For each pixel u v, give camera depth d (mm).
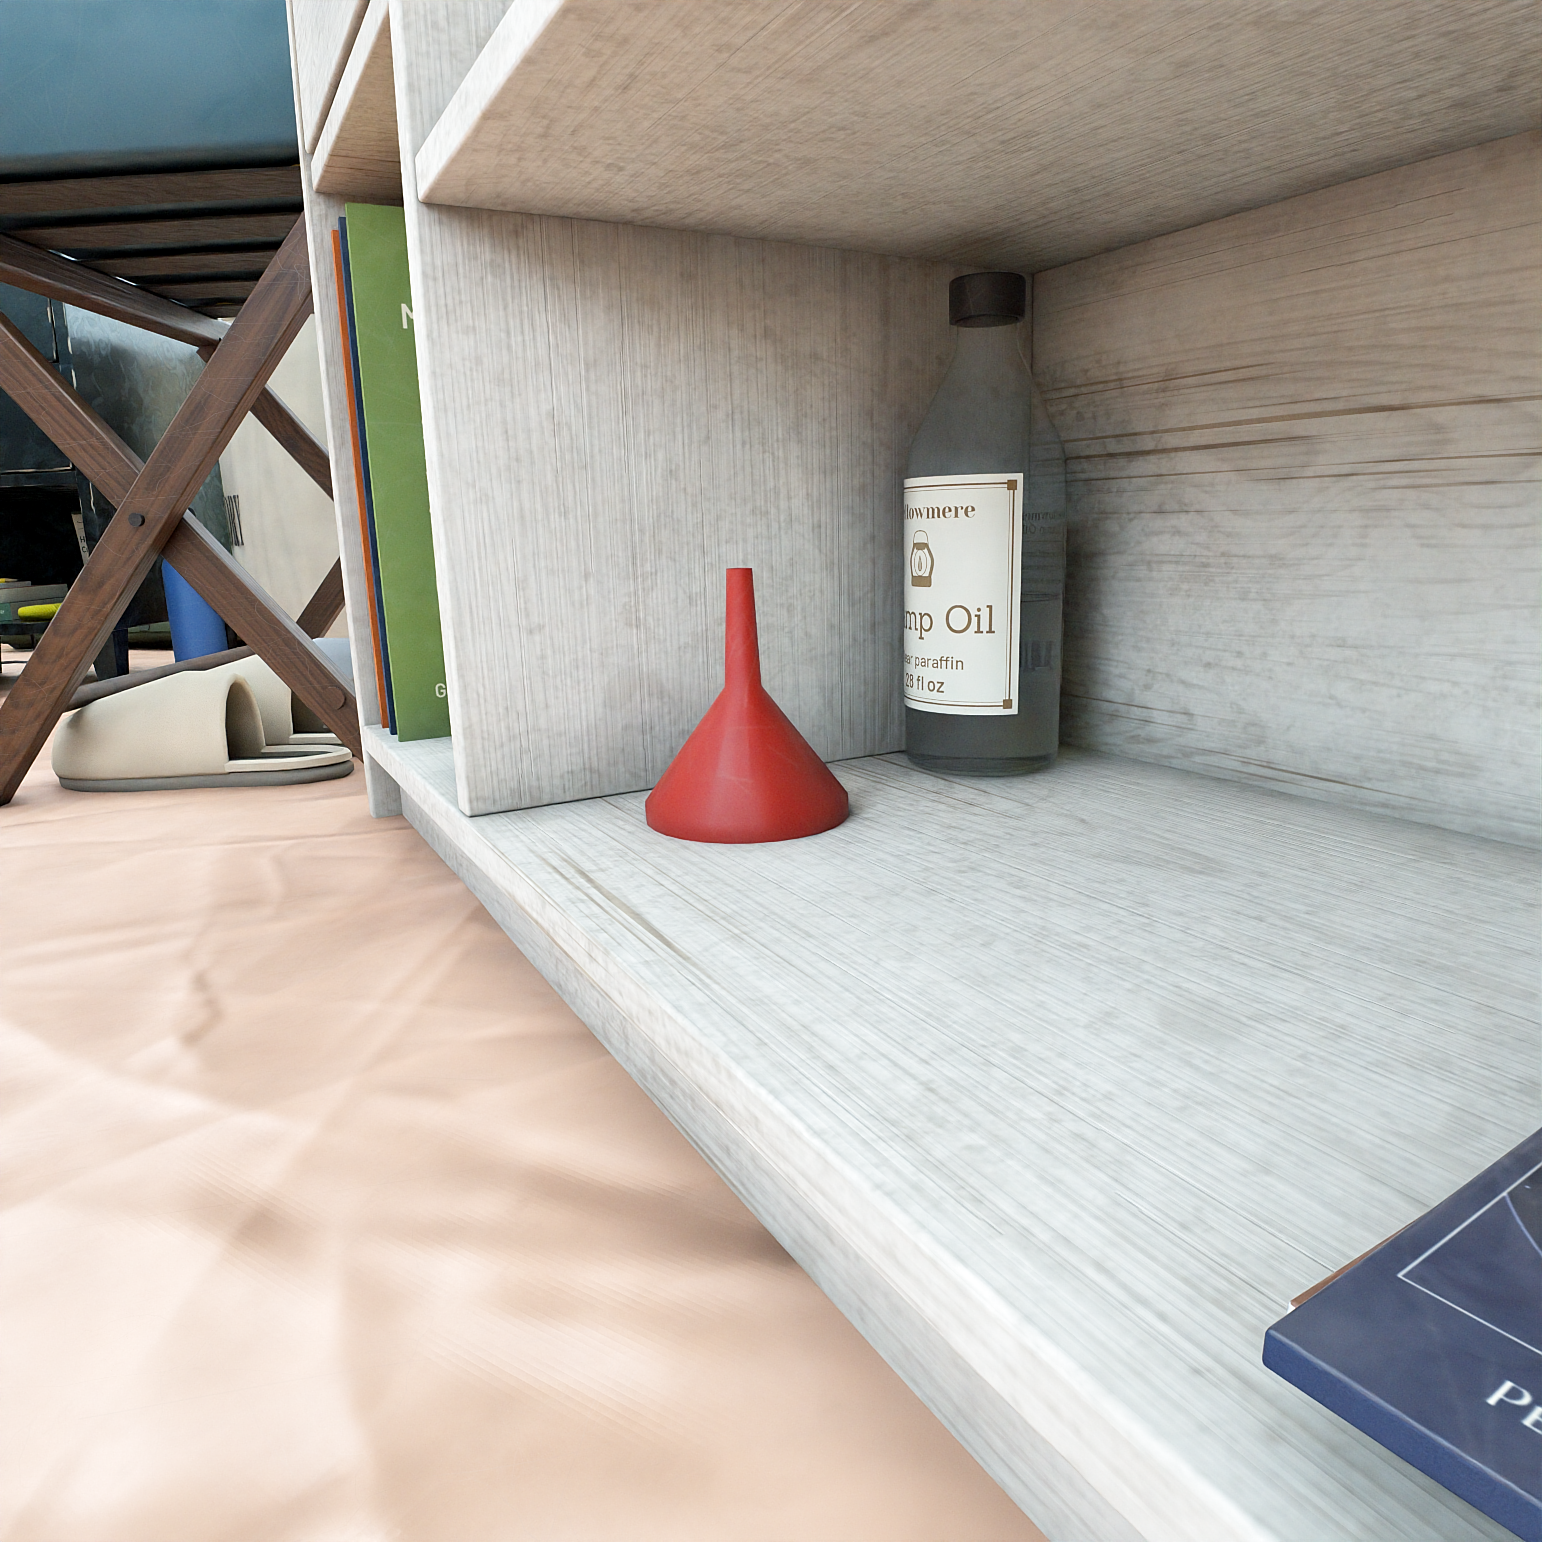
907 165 391
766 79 311
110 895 591
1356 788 451
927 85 318
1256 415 467
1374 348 416
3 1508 206
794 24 276
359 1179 320
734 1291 268
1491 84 314
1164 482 516
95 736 836
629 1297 267
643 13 267
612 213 440
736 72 305
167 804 801
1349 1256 176
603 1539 200
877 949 315
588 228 450
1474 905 334
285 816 754
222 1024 423
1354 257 417
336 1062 393
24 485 1348
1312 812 446
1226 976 288
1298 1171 200
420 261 421
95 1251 286
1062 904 348
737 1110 249
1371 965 292
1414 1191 192
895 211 449
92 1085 376
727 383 496
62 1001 449
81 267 933
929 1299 186
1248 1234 183
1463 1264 139
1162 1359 156
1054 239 498
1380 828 420
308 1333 256
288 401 1406
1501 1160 161
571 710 490
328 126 571
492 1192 312
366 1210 305
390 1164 328
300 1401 235
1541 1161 160
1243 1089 231
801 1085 239
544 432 459
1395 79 312
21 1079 383
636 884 380
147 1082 377
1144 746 552
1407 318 402
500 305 439
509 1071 385
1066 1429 157
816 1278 270
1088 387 550
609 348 465
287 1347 251
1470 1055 241
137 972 479
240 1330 256
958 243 503
